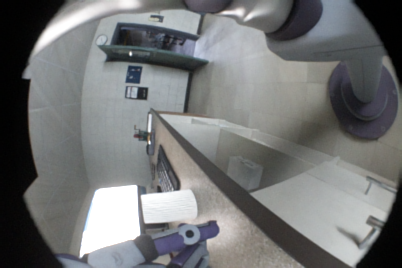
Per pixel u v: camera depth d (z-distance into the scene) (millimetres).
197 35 2830
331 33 112
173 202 224
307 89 825
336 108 599
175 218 219
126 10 117
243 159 777
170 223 491
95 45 1820
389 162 250
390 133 257
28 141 498
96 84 2120
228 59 1771
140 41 10846
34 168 571
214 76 2124
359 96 359
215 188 182
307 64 792
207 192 203
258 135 1171
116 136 2615
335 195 172
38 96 630
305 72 820
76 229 1178
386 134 287
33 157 578
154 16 2213
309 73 790
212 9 168
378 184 118
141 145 2940
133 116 2708
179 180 344
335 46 121
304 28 147
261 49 1216
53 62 757
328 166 345
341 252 55
